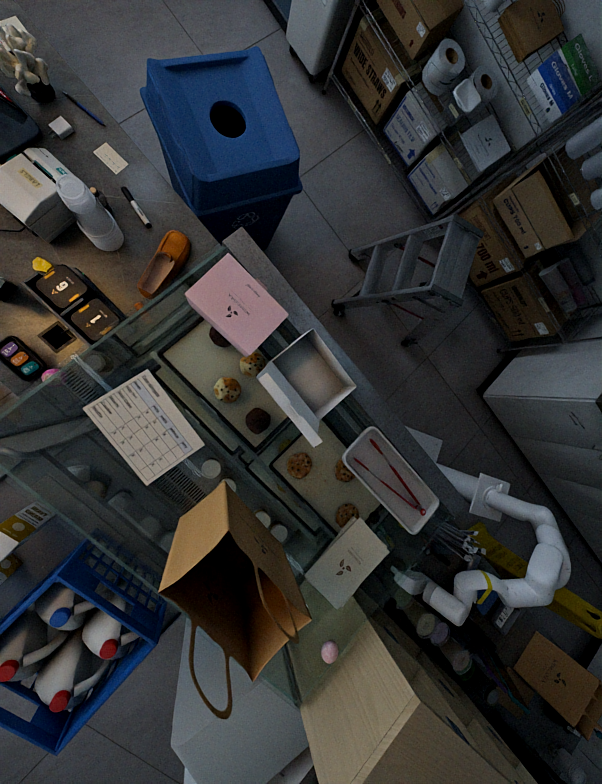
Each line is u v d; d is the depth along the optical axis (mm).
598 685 1361
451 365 2478
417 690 942
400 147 2076
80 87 940
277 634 522
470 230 1561
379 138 2256
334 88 2146
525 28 1335
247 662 503
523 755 1533
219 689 1219
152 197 1003
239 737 1146
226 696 1179
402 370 2343
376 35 1730
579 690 1310
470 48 1761
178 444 675
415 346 2375
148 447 658
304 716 785
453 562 1387
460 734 689
